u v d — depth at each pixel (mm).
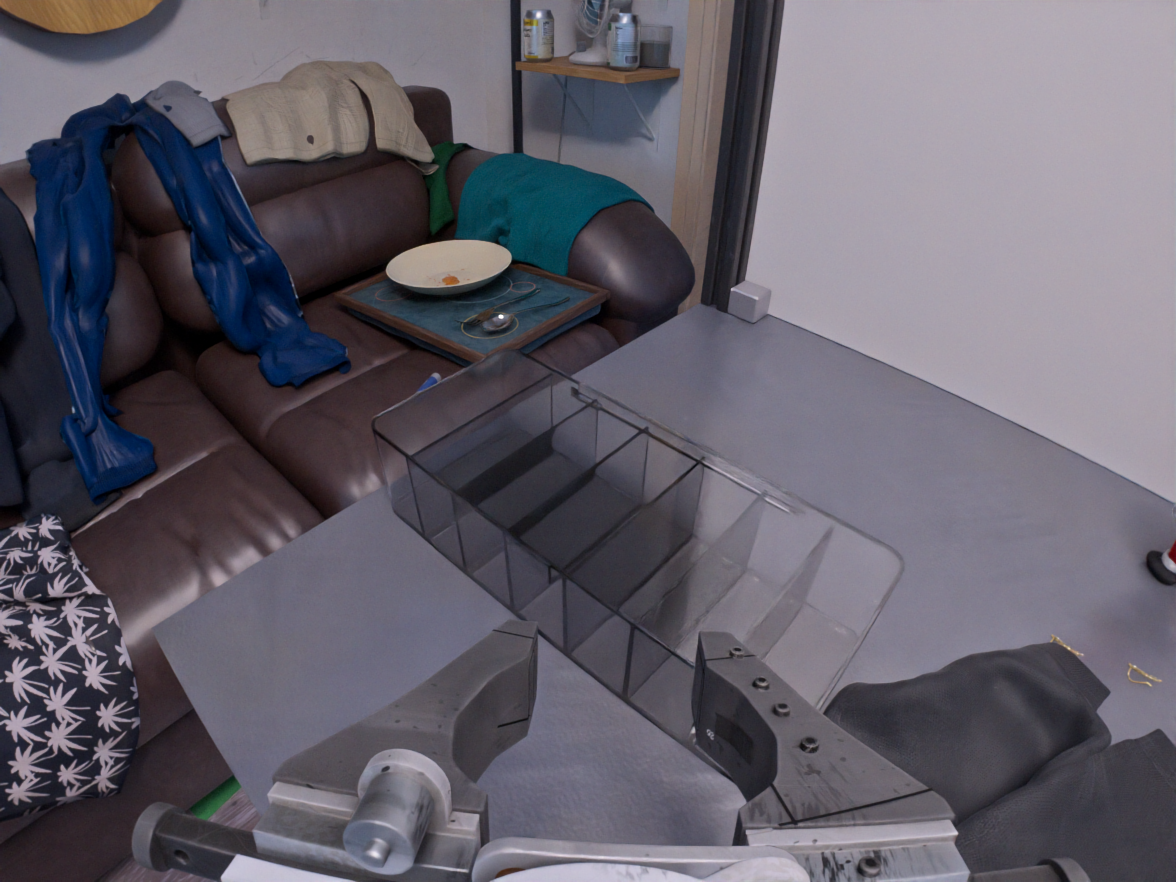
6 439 664
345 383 956
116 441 766
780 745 126
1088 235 370
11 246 703
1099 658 297
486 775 258
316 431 854
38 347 757
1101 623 316
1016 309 431
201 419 879
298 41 1214
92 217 765
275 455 876
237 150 944
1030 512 390
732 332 563
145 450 791
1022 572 349
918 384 508
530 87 1571
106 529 688
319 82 1033
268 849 95
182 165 870
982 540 370
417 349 1040
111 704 563
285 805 102
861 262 505
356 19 1290
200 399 931
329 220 1092
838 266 521
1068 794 217
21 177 731
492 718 152
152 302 921
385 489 396
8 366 729
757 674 155
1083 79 326
